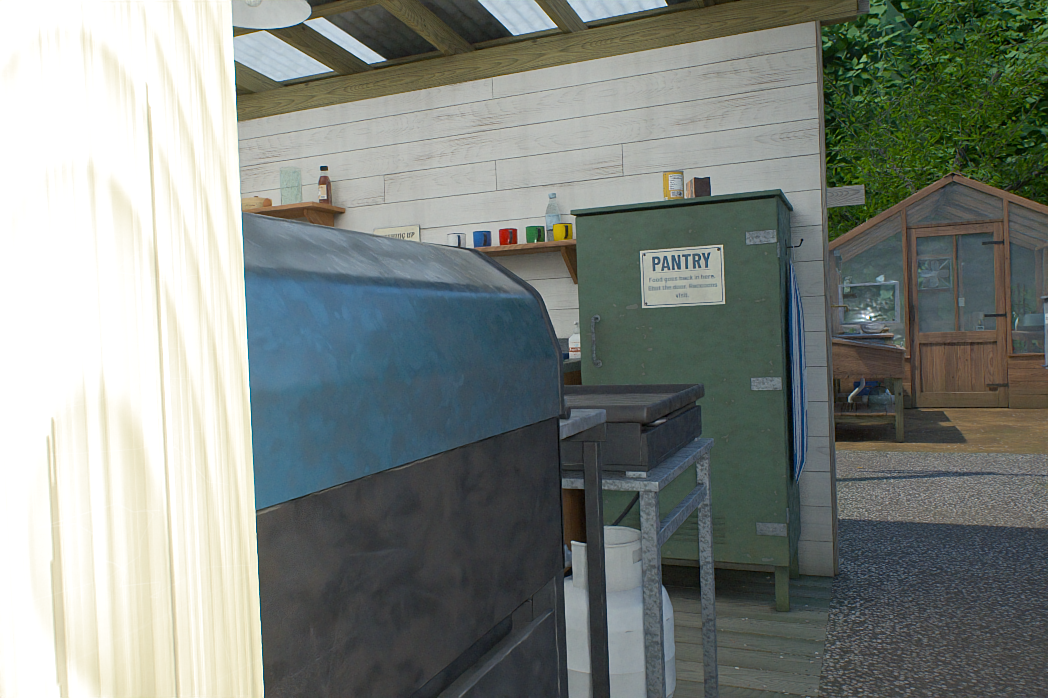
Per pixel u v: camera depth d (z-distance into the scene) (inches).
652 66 137.91
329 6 143.80
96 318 7.16
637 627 71.95
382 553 27.88
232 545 8.60
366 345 27.66
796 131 129.42
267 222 28.94
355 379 26.43
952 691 88.61
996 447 248.41
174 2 8.09
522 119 147.33
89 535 7.04
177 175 8.06
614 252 121.17
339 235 32.68
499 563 36.54
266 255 25.74
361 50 165.13
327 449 24.91
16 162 6.53
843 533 155.81
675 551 119.13
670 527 65.54
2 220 6.41
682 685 92.70
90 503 7.05
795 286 119.43
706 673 80.92
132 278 7.53
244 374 8.84
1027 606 113.25
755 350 113.82
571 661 72.96
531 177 147.03
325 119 163.68
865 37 1392.86
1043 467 213.53
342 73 161.41
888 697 87.82
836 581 127.43
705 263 116.06
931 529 156.11
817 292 129.00
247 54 167.69
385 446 27.89
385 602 27.96
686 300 117.28
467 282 37.59
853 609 114.85
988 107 642.75
